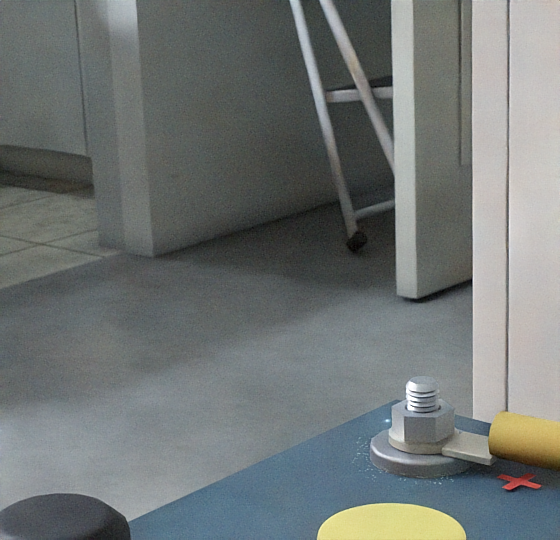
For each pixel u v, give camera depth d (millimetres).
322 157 2998
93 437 1873
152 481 1726
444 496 340
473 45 520
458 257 2366
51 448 1847
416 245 2290
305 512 338
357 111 3049
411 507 308
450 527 298
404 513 306
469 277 2395
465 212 2357
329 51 2958
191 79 2710
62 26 3245
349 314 2294
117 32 2640
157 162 2686
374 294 2388
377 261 2578
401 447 357
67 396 2027
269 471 362
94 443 1853
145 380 2067
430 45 2227
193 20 2688
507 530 321
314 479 355
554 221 511
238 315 2331
